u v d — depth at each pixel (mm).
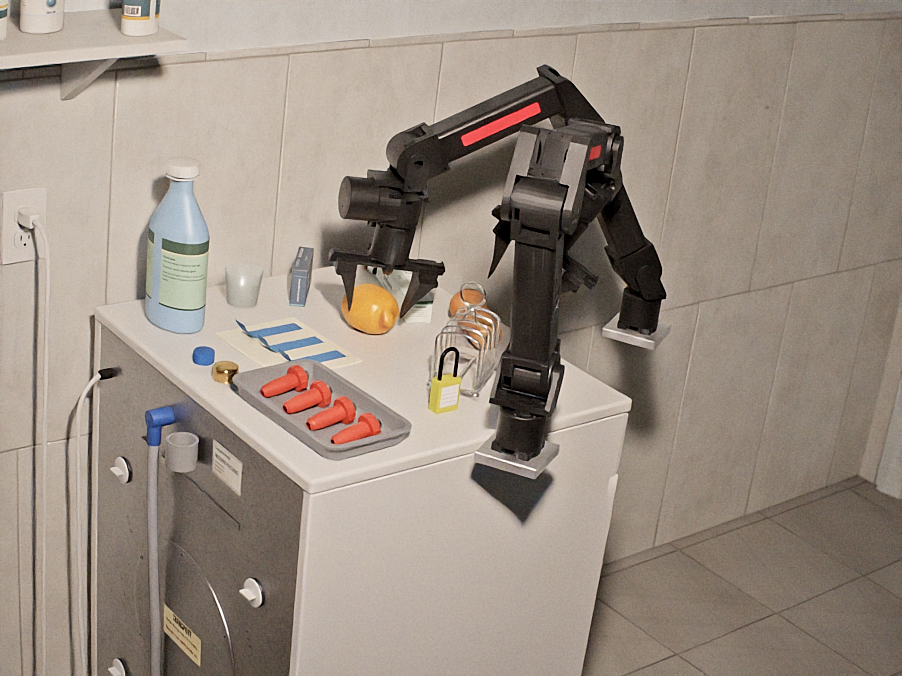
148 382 2368
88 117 2387
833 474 4032
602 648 3280
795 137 3425
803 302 3669
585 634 2529
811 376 3802
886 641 3398
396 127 2756
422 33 2719
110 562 2587
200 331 2425
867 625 3451
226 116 2538
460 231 2937
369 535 2148
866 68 3490
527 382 2112
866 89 3518
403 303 2467
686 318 3428
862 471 4096
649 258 2507
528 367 2097
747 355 3612
